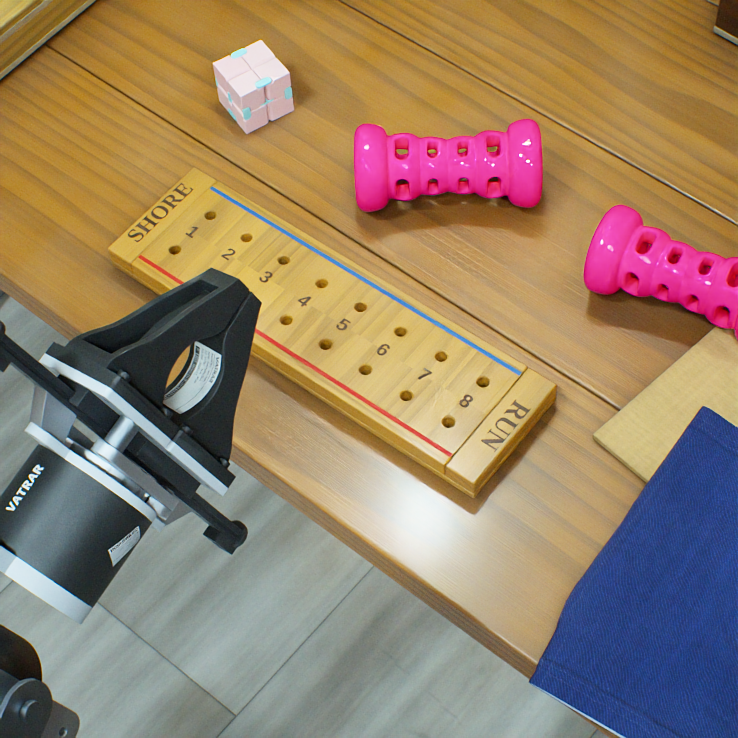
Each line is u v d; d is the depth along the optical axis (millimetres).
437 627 1691
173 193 1054
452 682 1655
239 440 971
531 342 1001
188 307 623
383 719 1636
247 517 1775
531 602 903
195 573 1739
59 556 593
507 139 1028
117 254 1028
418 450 939
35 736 585
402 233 1054
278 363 982
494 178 1077
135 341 630
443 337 980
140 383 609
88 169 1098
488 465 929
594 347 997
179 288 637
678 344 996
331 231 1058
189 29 1169
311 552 1747
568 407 974
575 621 888
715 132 1091
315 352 978
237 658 1681
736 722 852
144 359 608
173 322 616
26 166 1102
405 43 1151
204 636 1697
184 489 649
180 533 1767
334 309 996
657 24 1151
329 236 1056
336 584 1724
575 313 1012
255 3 1181
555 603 902
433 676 1660
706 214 1052
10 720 574
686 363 982
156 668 1679
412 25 1161
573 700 864
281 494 975
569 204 1061
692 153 1081
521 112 1109
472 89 1123
